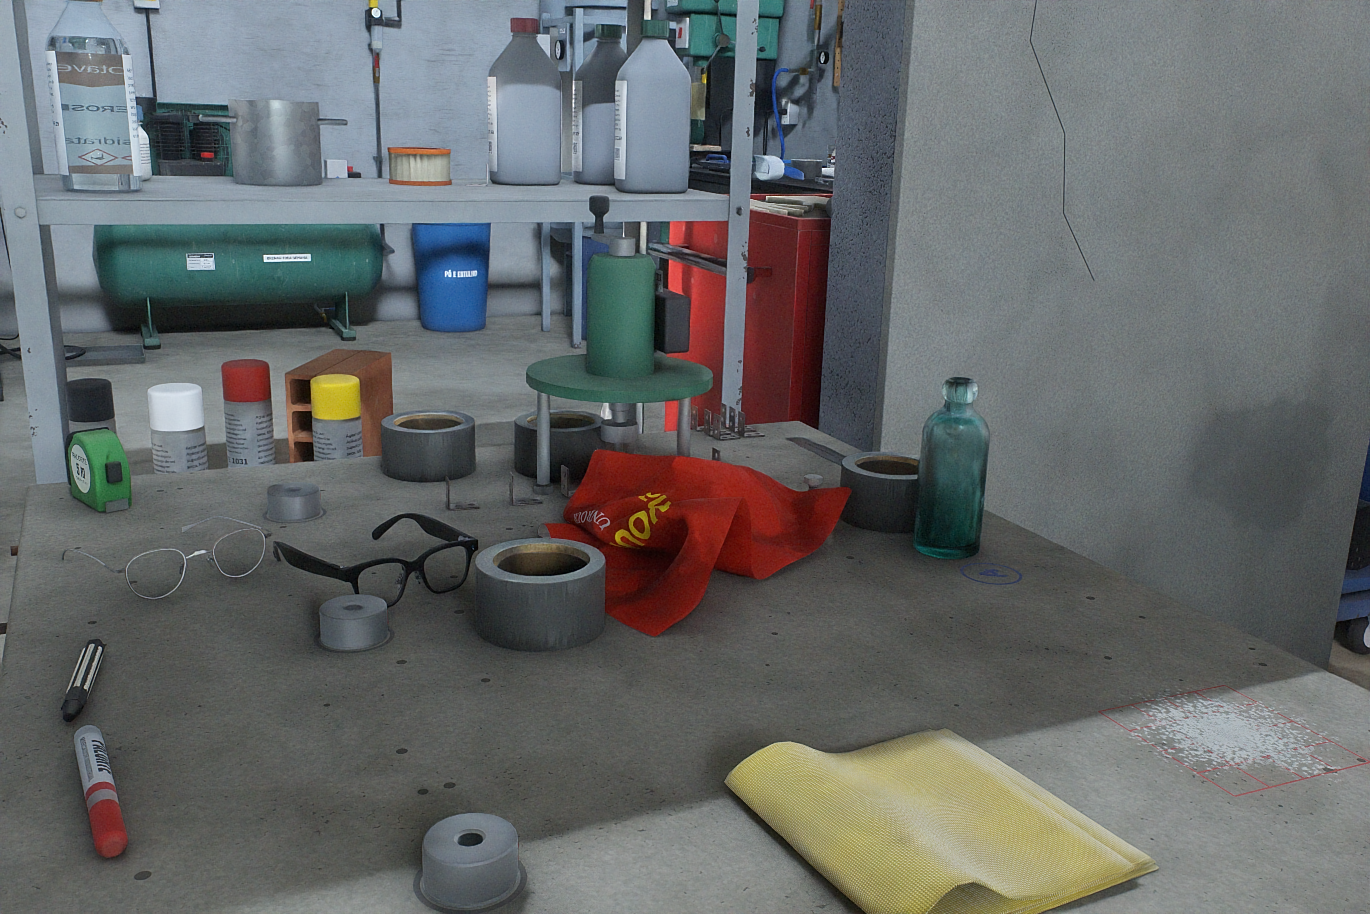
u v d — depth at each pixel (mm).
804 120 5008
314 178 1732
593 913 655
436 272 6116
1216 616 1985
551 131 1883
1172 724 877
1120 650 998
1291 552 2019
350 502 1294
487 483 1372
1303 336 1902
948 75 1529
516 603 949
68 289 5825
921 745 826
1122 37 1622
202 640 962
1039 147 1612
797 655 968
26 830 715
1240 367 1864
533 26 1843
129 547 1150
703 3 4897
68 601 1027
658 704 882
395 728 838
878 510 1248
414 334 6124
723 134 5660
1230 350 1847
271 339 5882
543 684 907
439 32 6207
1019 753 832
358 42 6065
